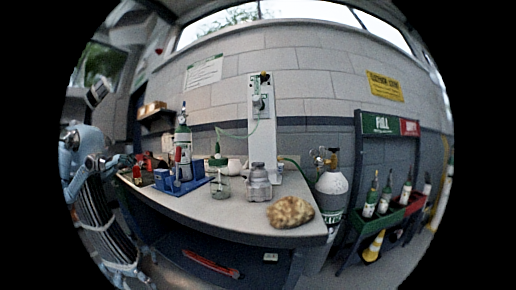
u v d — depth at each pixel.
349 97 0.624
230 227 0.219
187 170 0.484
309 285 0.439
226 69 0.811
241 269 0.513
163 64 0.968
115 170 0.398
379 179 0.586
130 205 0.462
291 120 0.731
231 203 0.331
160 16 0.656
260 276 0.456
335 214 0.483
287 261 0.565
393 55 0.403
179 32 1.076
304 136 0.718
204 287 0.431
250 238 0.204
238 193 0.406
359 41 0.522
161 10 0.574
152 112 0.778
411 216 0.344
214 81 0.830
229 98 0.815
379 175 0.586
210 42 0.836
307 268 0.535
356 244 0.413
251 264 0.561
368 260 0.352
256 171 0.349
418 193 0.319
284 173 0.651
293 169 0.714
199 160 0.526
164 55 1.011
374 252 0.353
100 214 0.195
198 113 0.881
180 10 0.810
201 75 0.857
